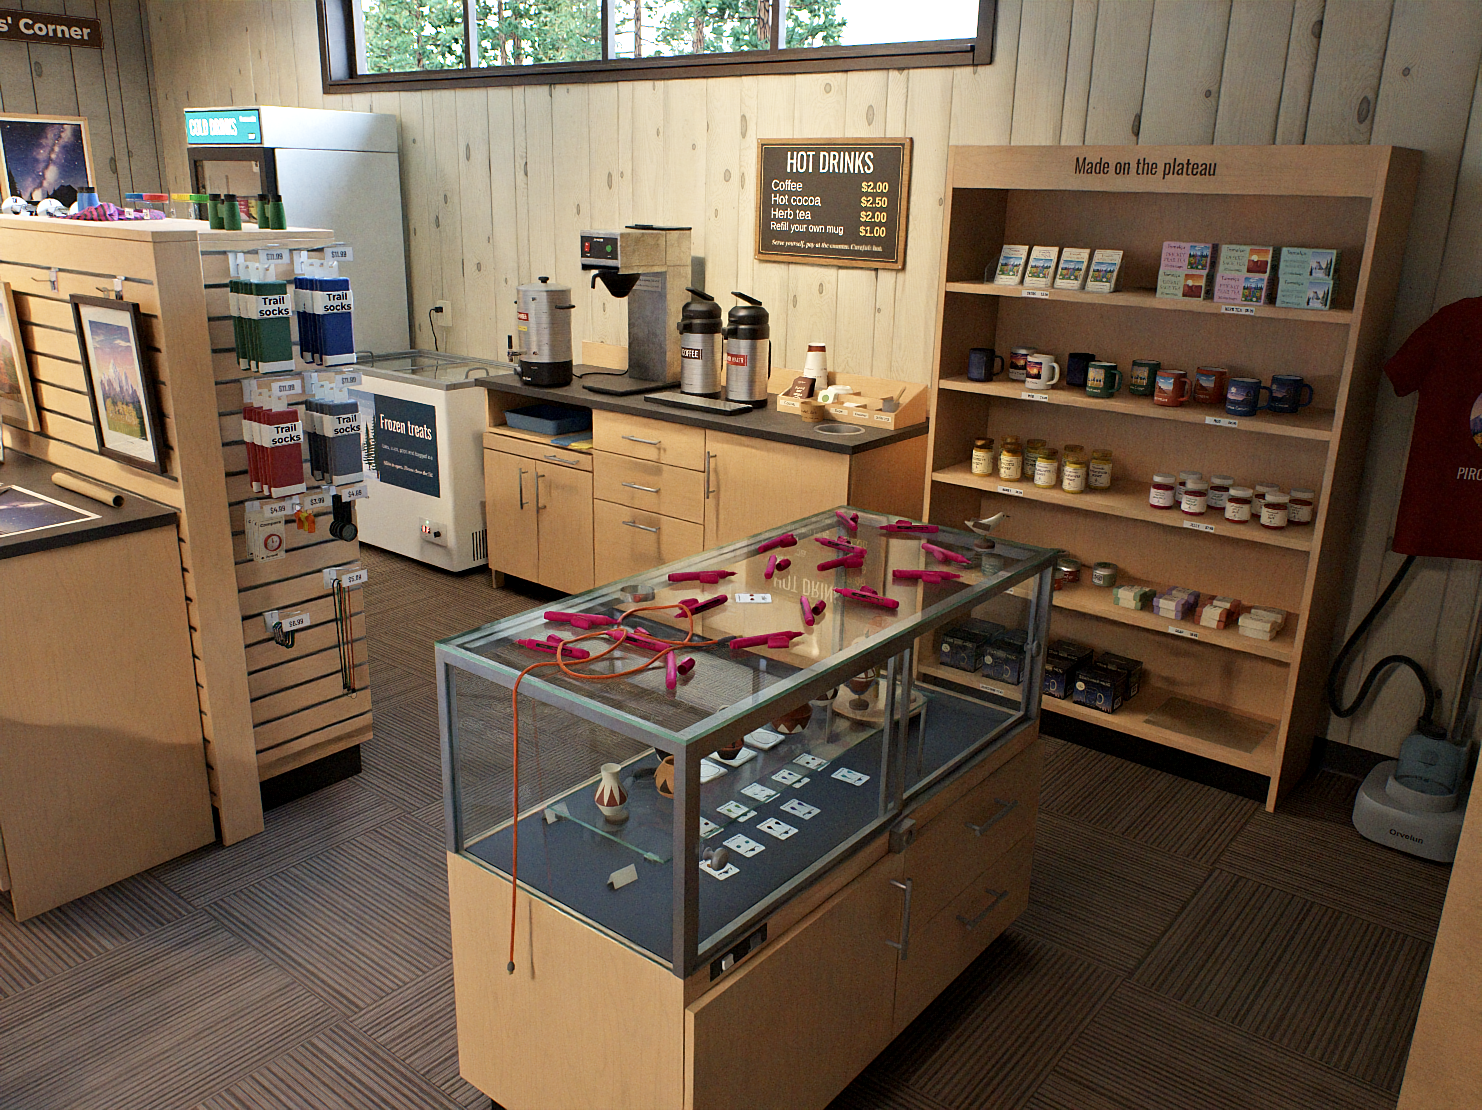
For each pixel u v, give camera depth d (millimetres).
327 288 2896
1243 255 3163
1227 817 3362
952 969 2497
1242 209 3427
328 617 3266
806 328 4499
